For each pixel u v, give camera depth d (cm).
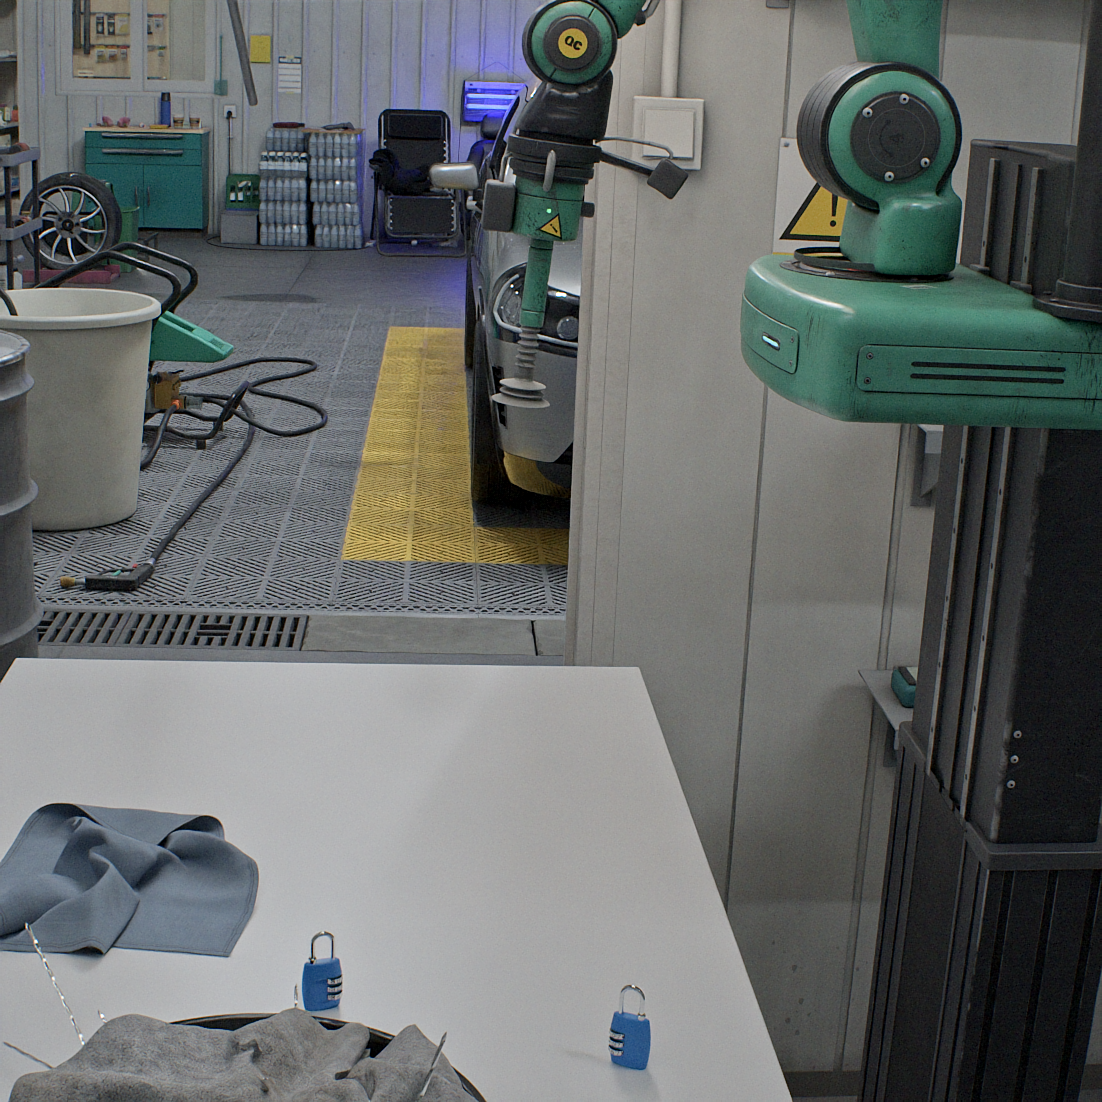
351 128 1270.8
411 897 145.3
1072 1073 139.8
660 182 128.2
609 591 231.1
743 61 212.7
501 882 148.8
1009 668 131.3
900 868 157.8
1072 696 131.4
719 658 235.0
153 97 1305.8
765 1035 126.8
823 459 228.1
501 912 143.5
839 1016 253.1
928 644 152.6
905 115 124.2
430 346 877.7
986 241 136.9
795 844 243.9
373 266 1178.6
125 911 137.2
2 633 348.8
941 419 115.9
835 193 131.9
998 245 135.4
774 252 219.5
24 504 349.5
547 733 181.8
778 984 250.3
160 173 1282.0
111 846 141.9
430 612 469.6
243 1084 108.1
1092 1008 138.1
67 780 164.2
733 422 225.8
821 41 212.6
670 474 227.1
